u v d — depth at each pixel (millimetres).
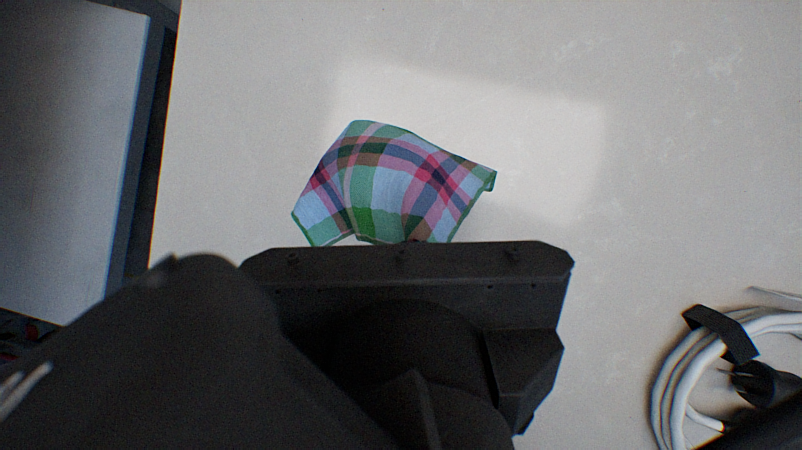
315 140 312
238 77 311
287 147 314
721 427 286
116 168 848
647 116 291
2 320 1179
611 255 304
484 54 295
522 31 291
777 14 277
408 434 59
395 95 303
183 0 308
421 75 300
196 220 327
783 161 287
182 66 314
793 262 294
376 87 304
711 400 311
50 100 843
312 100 309
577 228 304
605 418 319
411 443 57
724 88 285
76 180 858
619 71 289
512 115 298
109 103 833
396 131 264
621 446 321
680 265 301
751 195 291
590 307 310
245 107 313
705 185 293
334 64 304
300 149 314
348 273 104
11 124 856
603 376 315
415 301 114
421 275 101
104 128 840
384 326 105
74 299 891
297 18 303
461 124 302
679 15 282
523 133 299
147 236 1112
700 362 272
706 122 288
